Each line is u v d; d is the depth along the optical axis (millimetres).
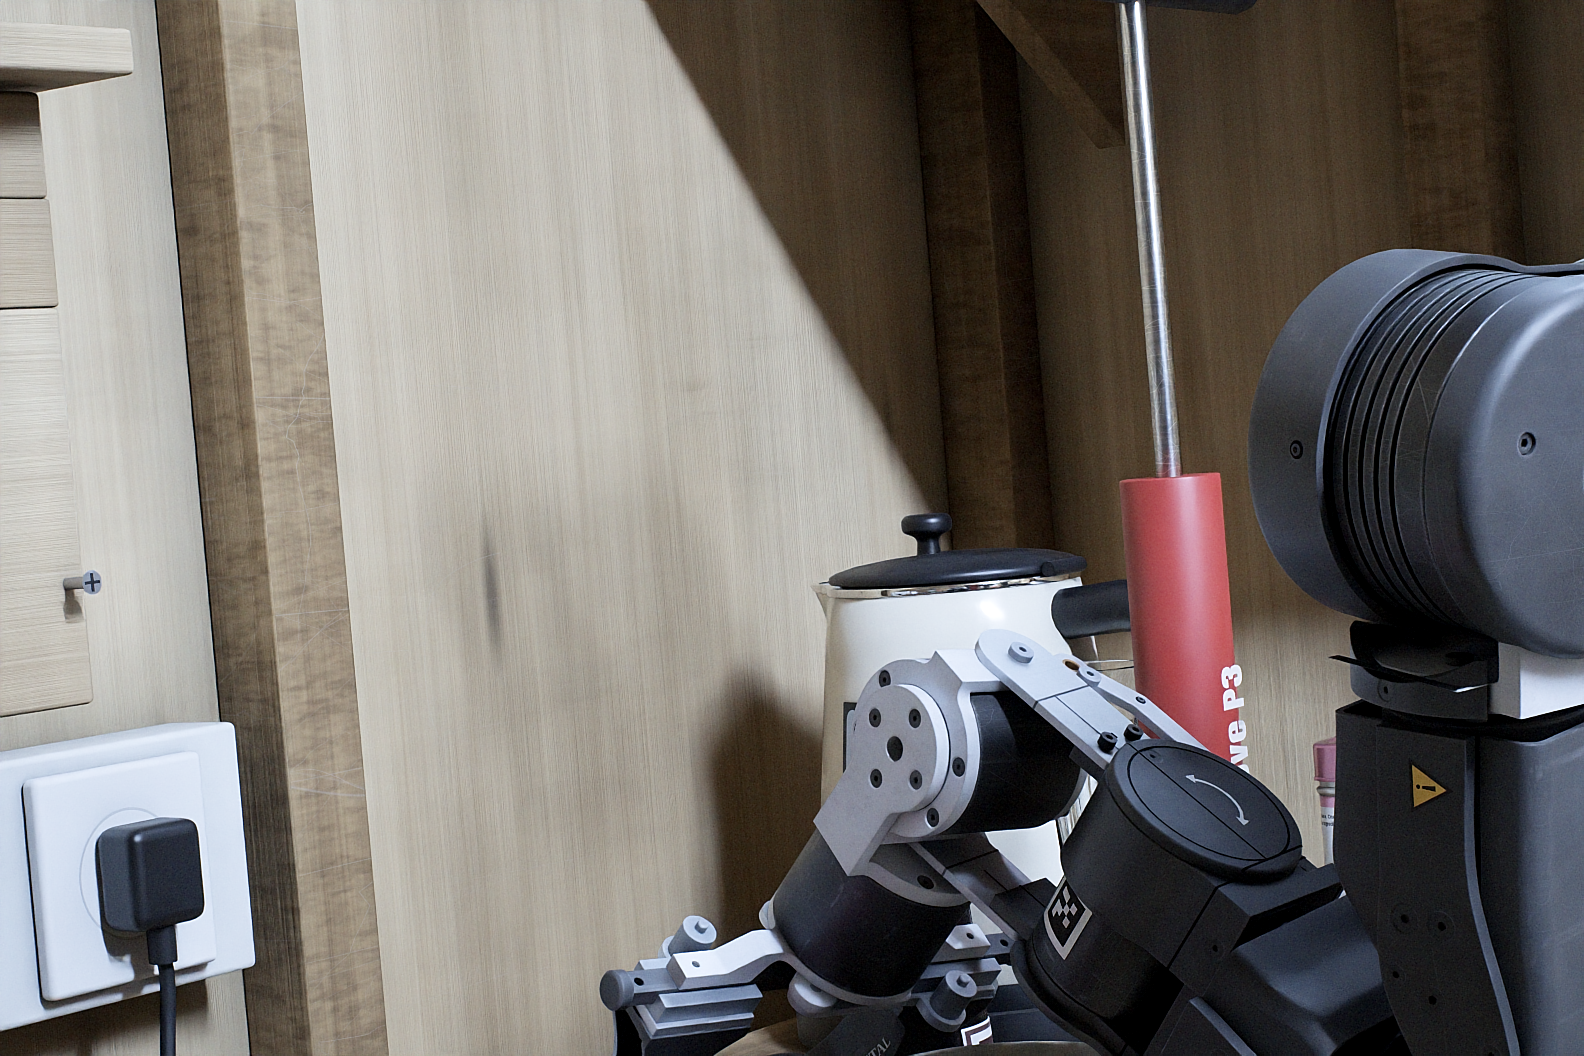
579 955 1510
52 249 1040
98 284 1294
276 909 1324
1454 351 829
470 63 1476
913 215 1757
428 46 1455
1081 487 1764
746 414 1630
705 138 1613
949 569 1445
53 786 1204
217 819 1281
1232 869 941
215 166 1310
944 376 1765
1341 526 859
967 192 1746
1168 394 1189
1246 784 986
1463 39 1566
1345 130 1650
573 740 1513
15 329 1027
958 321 1757
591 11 1547
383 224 1426
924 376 1758
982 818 1003
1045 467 1771
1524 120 1591
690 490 1591
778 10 1667
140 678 1303
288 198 1327
